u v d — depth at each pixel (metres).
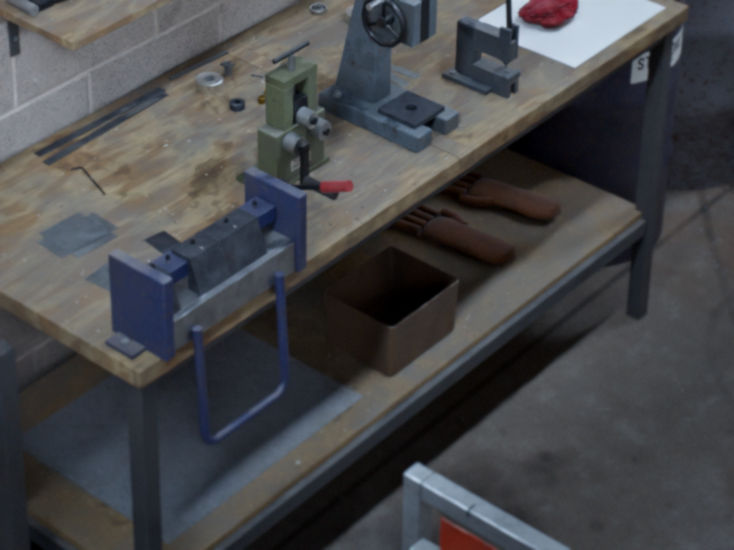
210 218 4.092
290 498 4.243
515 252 4.963
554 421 4.911
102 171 4.240
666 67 4.920
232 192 4.173
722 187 5.788
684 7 4.857
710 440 4.854
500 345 4.734
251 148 4.317
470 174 5.220
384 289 4.779
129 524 4.145
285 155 4.145
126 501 4.200
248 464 4.297
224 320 3.818
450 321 4.662
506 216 5.096
